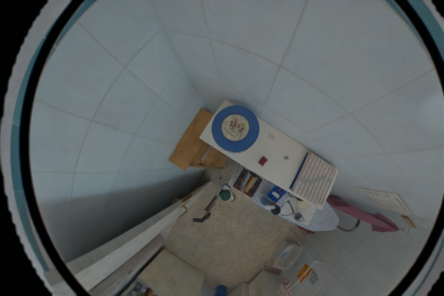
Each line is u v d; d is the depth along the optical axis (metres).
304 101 0.277
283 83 0.266
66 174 0.150
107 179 0.332
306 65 0.184
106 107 0.240
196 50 0.303
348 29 0.084
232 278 1.612
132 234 0.326
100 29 0.104
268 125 0.535
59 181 0.124
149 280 0.891
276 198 1.044
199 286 1.249
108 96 0.231
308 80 0.212
